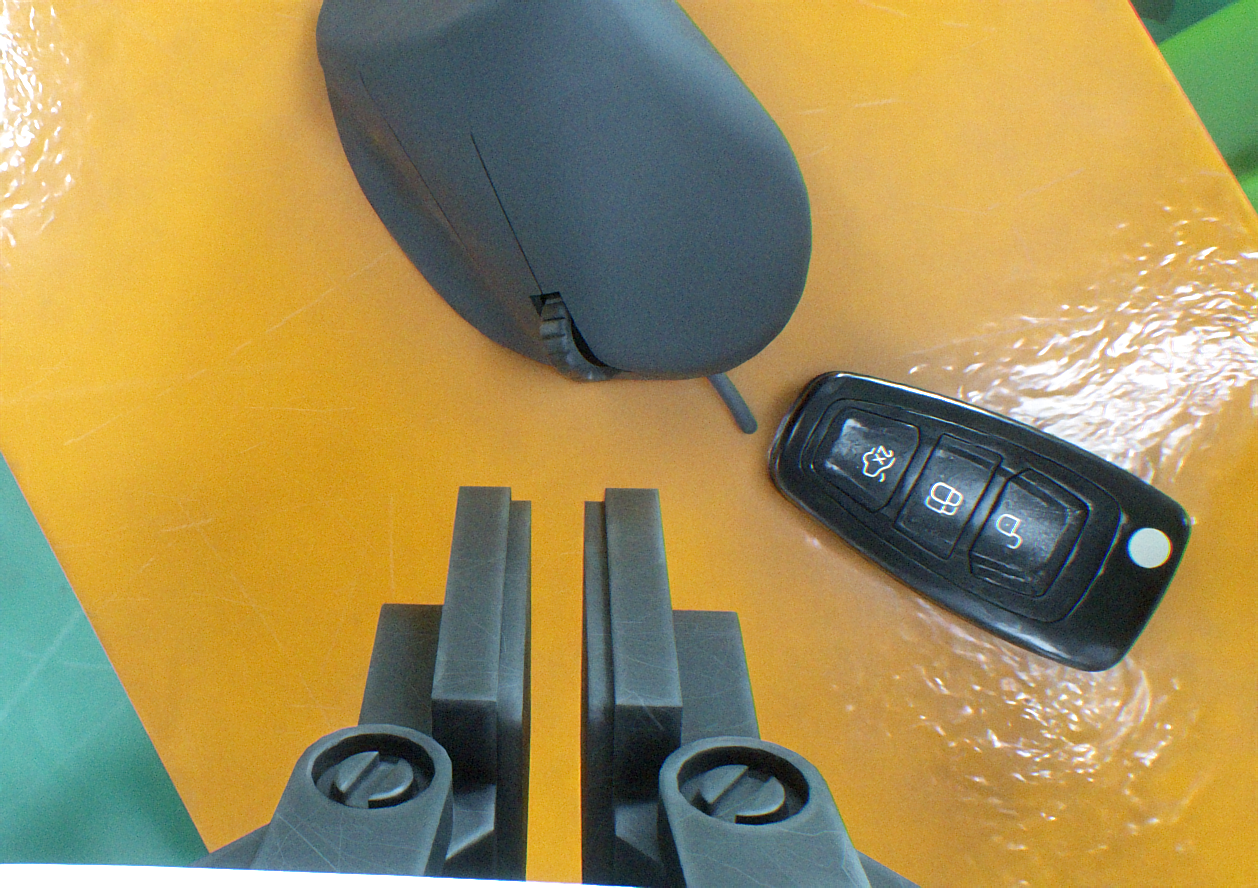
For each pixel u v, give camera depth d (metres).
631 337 0.288
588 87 0.271
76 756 1.188
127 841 1.182
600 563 0.145
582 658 0.158
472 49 0.277
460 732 0.126
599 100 0.271
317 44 0.319
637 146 0.274
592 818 0.130
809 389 0.318
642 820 0.123
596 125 0.273
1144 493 0.307
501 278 0.301
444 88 0.284
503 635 0.135
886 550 0.313
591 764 0.127
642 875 0.121
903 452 0.312
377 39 0.299
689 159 0.276
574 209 0.278
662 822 0.117
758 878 0.108
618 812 0.124
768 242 0.285
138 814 1.181
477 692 0.126
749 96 0.278
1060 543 0.307
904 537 0.312
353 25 0.312
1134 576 0.307
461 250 0.325
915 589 0.314
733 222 0.283
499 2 0.276
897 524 0.312
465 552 0.146
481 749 0.127
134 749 1.181
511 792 0.130
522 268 0.292
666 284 0.285
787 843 0.111
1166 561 0.306
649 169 0.276
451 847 0.122
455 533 0.149
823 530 0.325
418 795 0.122
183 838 1.175
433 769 0.123
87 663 1.187
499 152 0.282
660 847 0.119
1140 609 0.307
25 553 1.195
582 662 0.157
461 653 0.131
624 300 0.285
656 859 0.119
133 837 1.181
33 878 0.091
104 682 1.185
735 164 0.278
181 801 1.175
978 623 0.312
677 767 0.120
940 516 0.311
